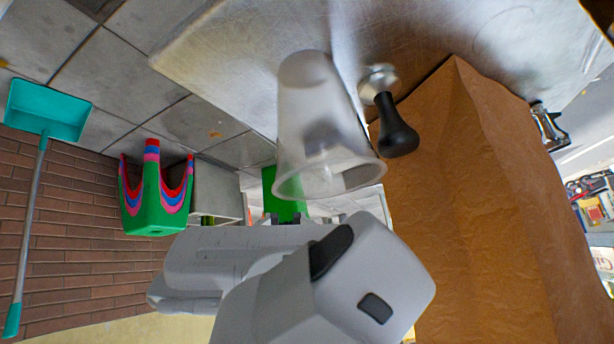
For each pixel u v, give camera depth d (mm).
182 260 170
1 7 171
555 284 168
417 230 283
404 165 305
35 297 777
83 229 1027
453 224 255
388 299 108
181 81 210
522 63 254
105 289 1047
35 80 672
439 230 262
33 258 805
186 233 206
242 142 1410
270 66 216
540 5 175
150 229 1140
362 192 554
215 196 1547
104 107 886
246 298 113
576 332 164
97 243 1075
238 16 162
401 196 306
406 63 239
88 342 897
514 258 184
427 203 276
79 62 661
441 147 268
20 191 814
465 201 236
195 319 1495
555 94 335
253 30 176
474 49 227
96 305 983
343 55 217
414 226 287
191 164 1403
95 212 1104
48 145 948
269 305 96
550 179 254
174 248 184
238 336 93
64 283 887
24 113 765
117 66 724
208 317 1599
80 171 1074
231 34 175
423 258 272
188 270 160
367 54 220
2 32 520
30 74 642
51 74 666
